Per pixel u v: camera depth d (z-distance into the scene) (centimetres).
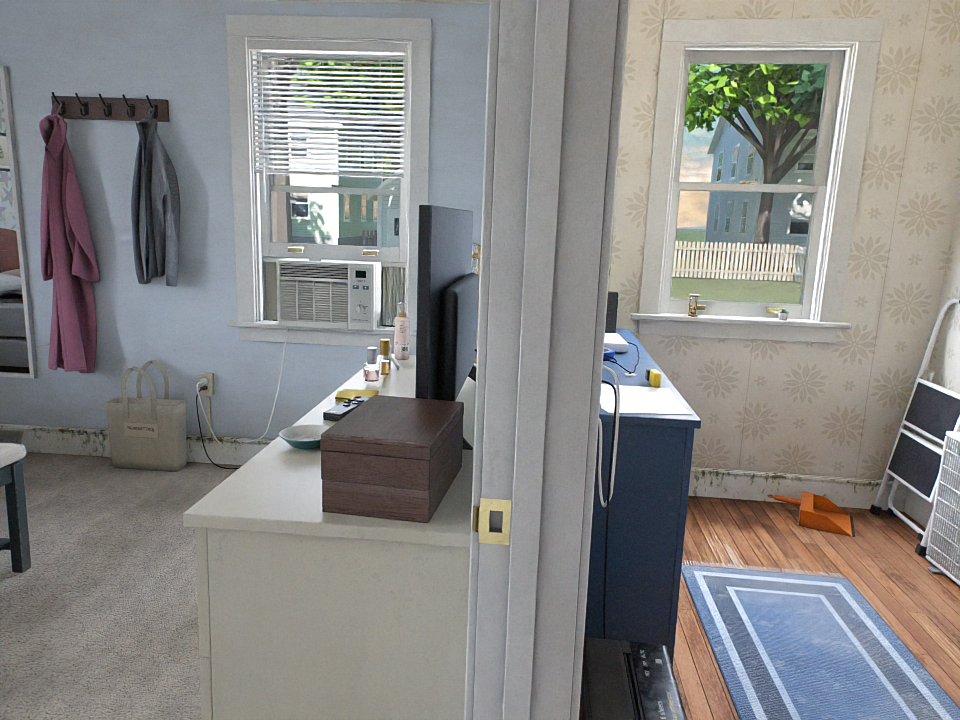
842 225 312.1
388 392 181.3
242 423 359.6
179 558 264.2
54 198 331.9
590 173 76.2
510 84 75.3
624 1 73.2
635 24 306.5
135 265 339.4
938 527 277.0
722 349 329.0
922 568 278.2
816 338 322.4
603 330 79.8
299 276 333.7
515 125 76.0
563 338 79.8
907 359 321.9
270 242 345.6
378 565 105.3
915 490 297.9
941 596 257.6
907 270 314.7
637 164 317.2
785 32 299.9
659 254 321.9
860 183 309.9
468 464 130.3
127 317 354.7
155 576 251.1
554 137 74.8
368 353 187.1
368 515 106.0
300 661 109.6
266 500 111.1
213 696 112.3
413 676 108.2
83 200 339.3
